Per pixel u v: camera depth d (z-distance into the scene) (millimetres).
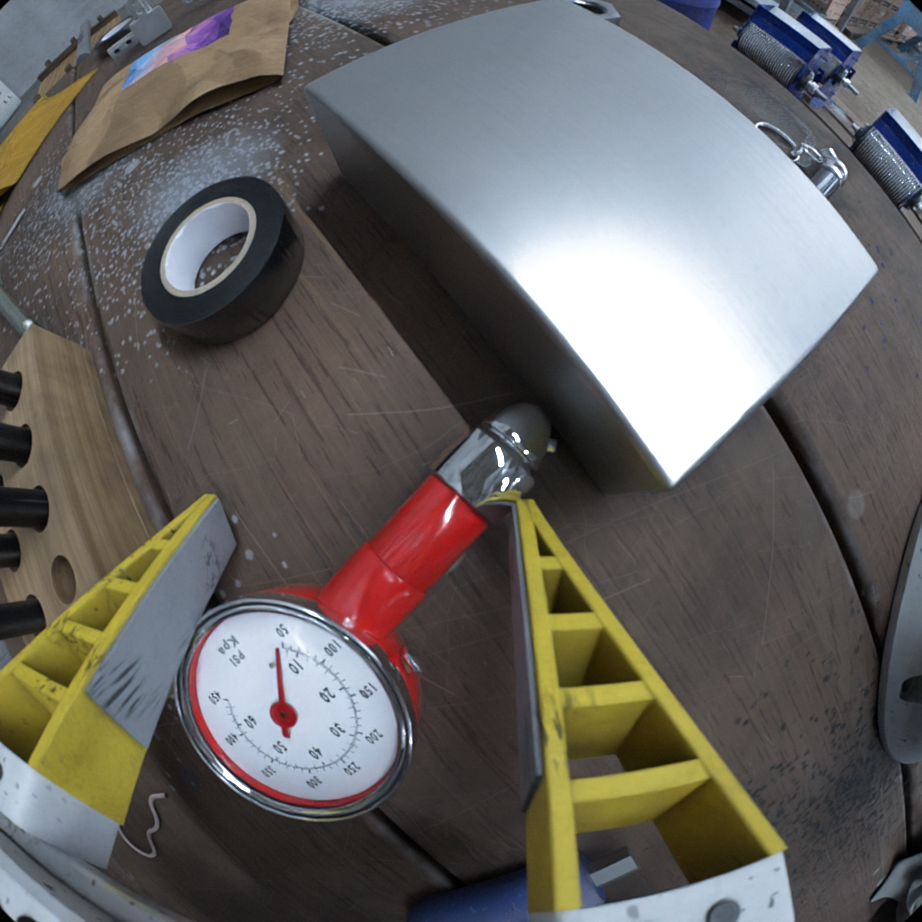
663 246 78
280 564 120
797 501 113
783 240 77
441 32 90
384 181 97
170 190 140
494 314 99
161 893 105
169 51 138
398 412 123
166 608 78
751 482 115
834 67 717
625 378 75
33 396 95
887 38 1131
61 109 173
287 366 127
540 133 82
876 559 108
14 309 129
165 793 111
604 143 81
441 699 114
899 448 111
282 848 109
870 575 108
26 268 147
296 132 139
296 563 120
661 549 115
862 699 101
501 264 79
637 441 74
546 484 119
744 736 105
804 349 74
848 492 112
